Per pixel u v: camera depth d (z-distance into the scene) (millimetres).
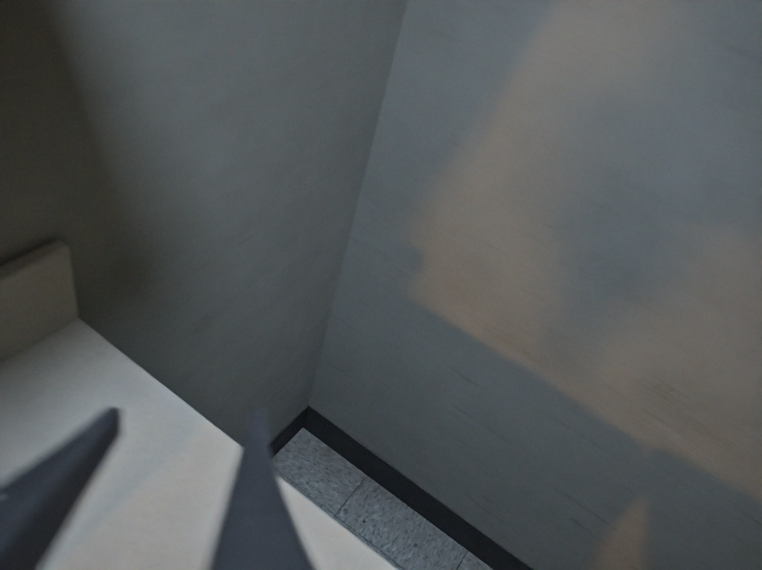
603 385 1085
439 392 1325
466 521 1483
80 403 599
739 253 856
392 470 1550
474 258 1108
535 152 950
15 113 507
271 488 137
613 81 840
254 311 1071
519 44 886
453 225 1099
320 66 843
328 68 862
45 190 572
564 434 1188
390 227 1181
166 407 617
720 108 786
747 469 1008
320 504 1538
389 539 1513
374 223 1198
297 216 1018
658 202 884
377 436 1523
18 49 481
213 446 598
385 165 1118
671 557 1188
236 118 751
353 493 1579
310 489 1561
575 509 1268
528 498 1330
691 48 772
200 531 538
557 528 1325
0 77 481
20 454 551
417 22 955
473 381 1254
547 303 1068
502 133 965
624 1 788
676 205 872
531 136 941
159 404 618
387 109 1059
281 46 750
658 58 797
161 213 728
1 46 468
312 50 808
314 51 813
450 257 1136
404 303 1256
